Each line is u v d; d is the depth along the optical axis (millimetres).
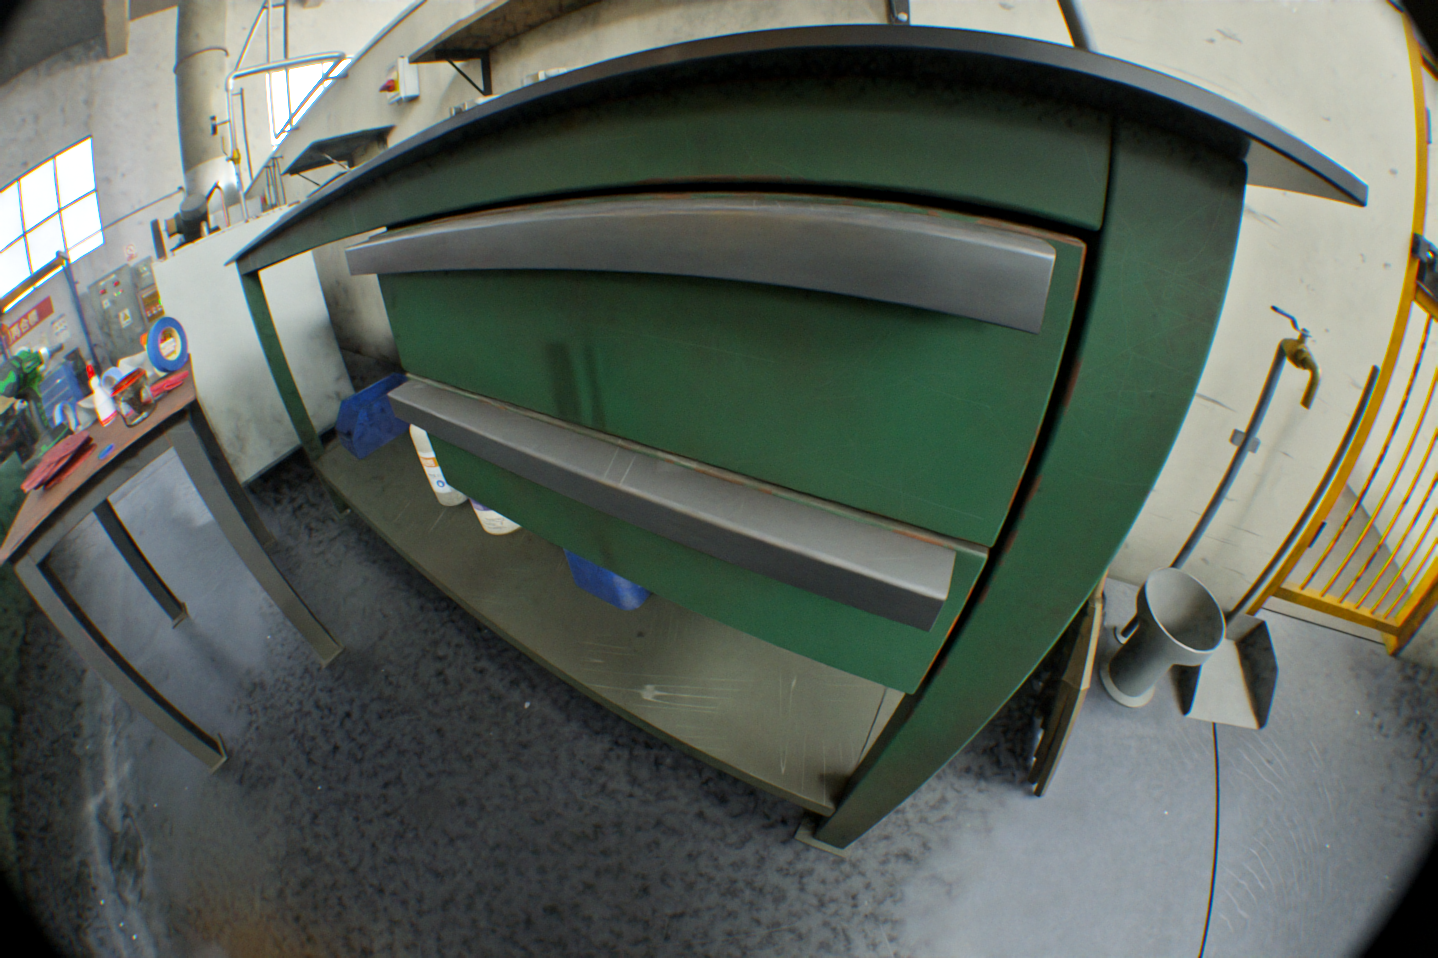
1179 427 109
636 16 728
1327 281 287
